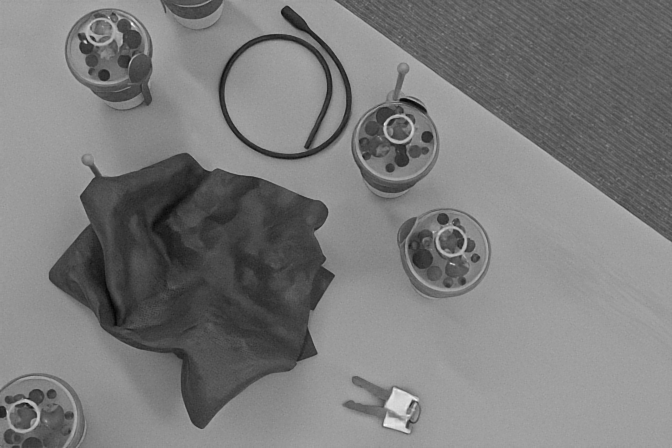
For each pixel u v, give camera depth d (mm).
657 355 1121
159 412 1098
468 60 1994
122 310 1066
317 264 1099
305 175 1161
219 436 1093
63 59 1188
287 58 1193
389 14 2013
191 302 1075
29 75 1183
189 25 1186
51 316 1120
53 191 1152
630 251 1147
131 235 1080
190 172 1149
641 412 1106
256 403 1102
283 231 1092
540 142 1958
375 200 1156
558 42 2005
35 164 1159
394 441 1095
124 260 1064
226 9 1206
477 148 1172
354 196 1156
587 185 1164
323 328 1122
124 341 1061
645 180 1944
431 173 1164
